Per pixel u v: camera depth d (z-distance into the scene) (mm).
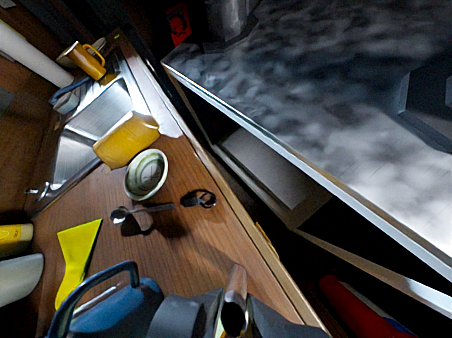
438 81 144
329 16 250
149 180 181
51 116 502
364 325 289
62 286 172
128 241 167
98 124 457
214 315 68
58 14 1211
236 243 124
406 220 121
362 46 202
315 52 230
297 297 97
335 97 188
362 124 163
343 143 163
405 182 130
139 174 190
